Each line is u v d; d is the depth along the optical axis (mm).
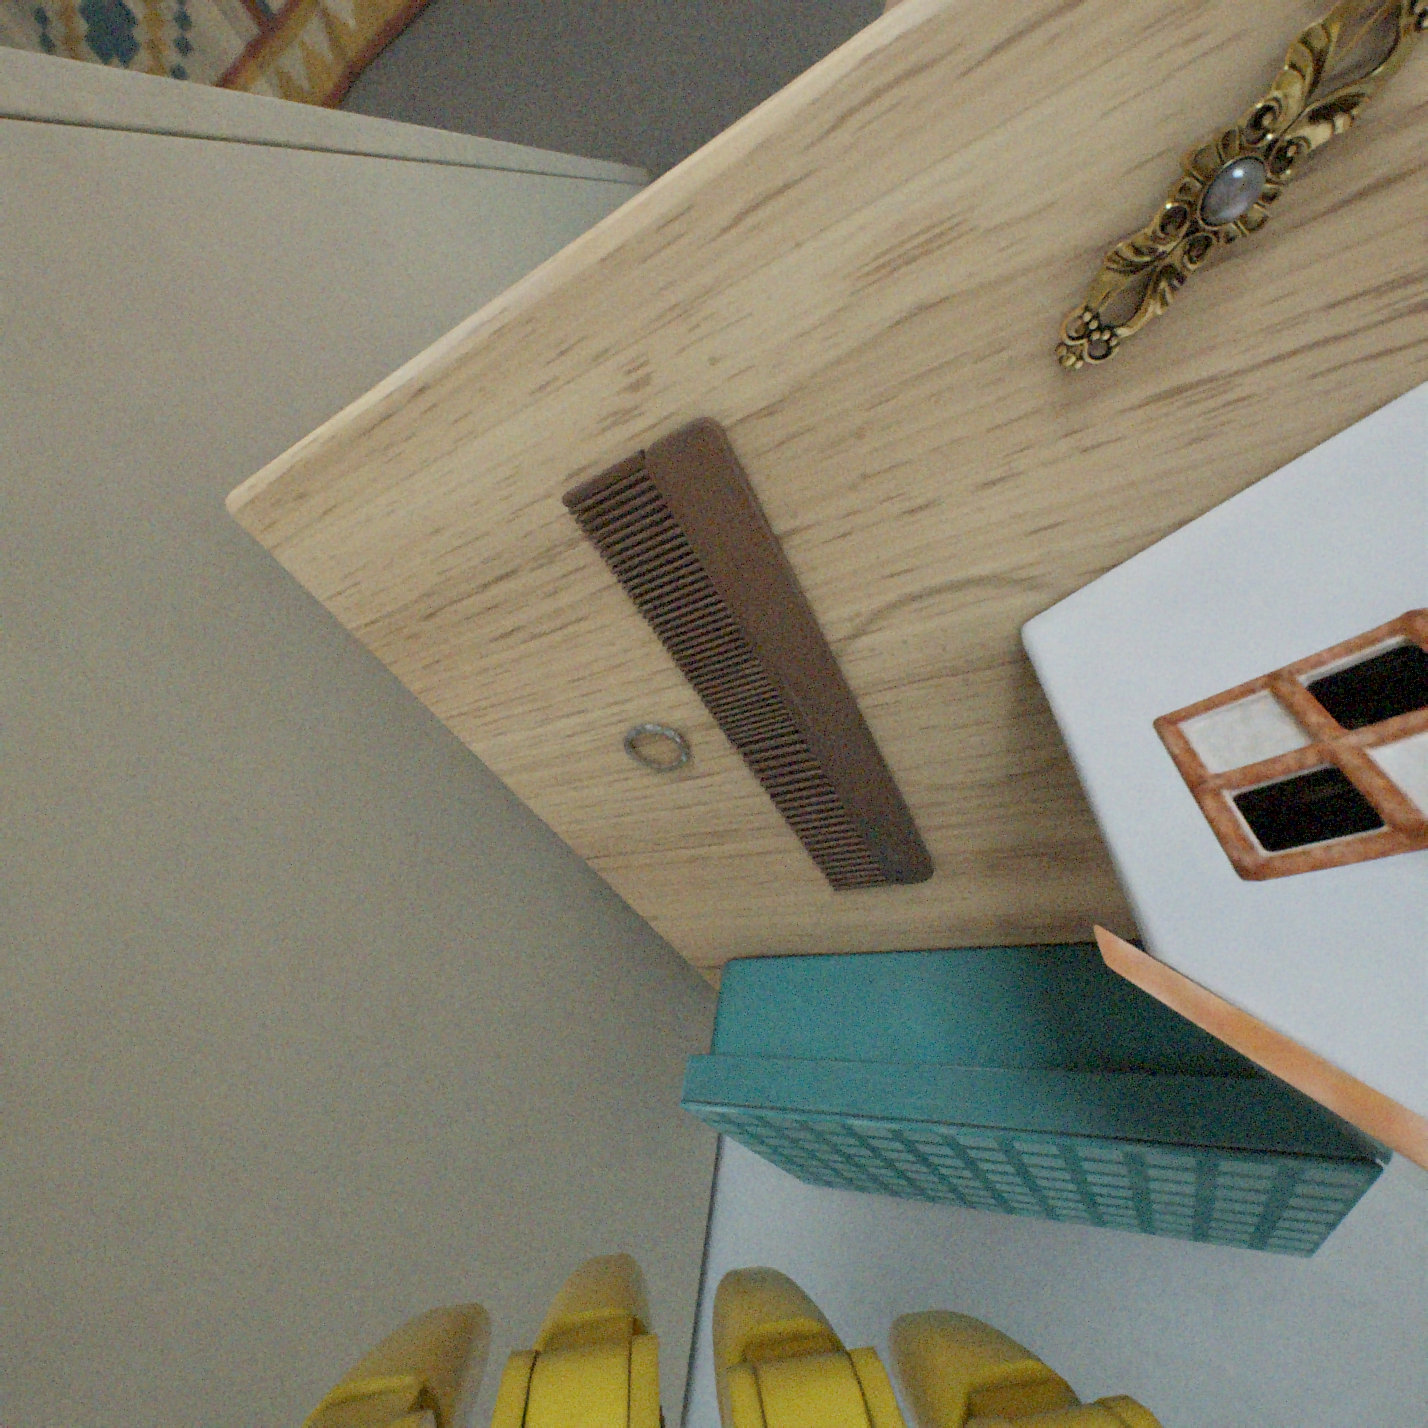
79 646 151
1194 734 84
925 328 95
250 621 190
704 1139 357
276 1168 164
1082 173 79
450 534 140
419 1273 192
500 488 129
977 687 143
